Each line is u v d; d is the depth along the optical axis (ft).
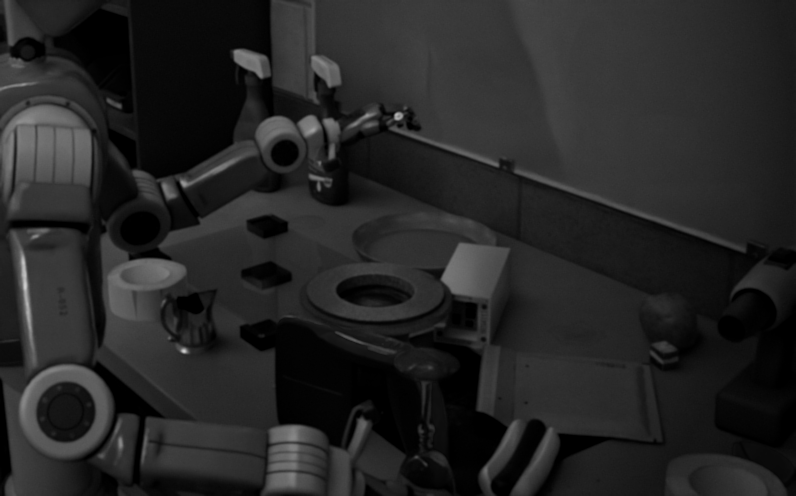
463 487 4.489
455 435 4.832
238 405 5.126
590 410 4.898
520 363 5.300
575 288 6.100
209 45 8.194
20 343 3.997
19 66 3.972
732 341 4.401
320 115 7.304
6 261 3.917
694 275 5.777
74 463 4.354
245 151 4.921
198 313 5.735
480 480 4.333
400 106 4.999
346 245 6.754
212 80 8.271
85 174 3.533
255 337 5.595
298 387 4.818
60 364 3.406
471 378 5.266
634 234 6.042
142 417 9.912
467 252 5.948
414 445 4.497
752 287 4.523
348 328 4.963
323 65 7.205
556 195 6.444
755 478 4.201
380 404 5.086
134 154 9.546
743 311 4.400
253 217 7.225
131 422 3.359
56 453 3.295
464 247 6.009
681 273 5.840
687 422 4.857
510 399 5.008
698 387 5.117
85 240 3.556
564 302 5.951
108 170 4.720
